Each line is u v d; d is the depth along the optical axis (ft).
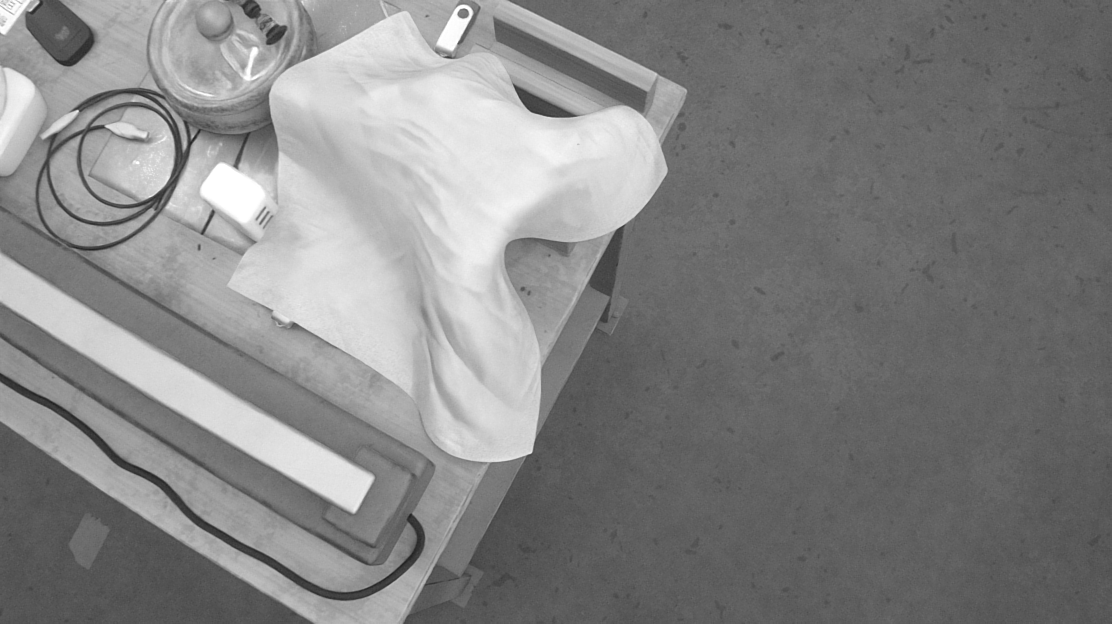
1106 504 5.418
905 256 5.714
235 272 3.031
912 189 5.790
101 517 5.500
